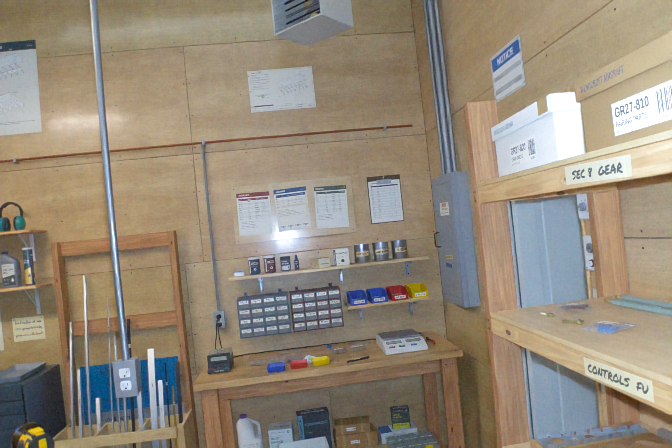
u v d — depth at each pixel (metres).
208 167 3.326
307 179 3.394
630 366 0.865
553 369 2.604
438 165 3.284
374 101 3.454
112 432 3.013
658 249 1.394
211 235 3.286
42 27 3.228
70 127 3.236
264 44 3.383
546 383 2.585
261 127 3.369
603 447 1.308
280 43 3.394
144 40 3.297
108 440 2.819
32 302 3.187
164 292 3.278
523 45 2.027
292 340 3.360
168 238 3.182
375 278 3.428
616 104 0.910
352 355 3.001
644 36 1.357
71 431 3.006
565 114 1.109
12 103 3.197
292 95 3.392
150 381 3.107
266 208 3.350
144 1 3.302
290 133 3.388
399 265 3.448
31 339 3.180
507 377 1.482
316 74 3.416
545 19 1.843
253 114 3.365
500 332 1.419
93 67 3.259
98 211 3.244
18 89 3.203
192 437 3.085
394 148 3.462
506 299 1.487
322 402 3.371
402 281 3.448
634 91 0.858
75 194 3.230
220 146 3.337
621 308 1.324
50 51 3.231
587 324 1.191
